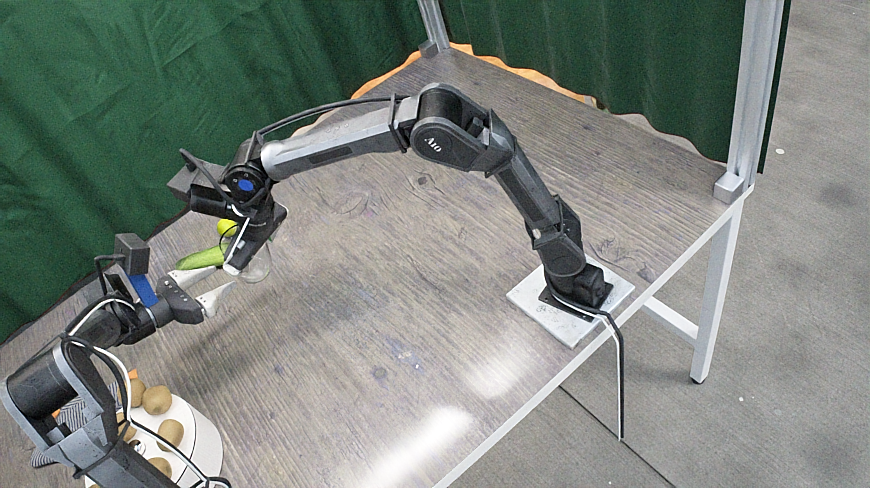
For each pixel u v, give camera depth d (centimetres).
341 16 143.6
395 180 127.3
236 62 130.1
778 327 160.3
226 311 114.3
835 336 153.3
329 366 99.1
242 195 78.8
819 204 183.7
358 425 90.1
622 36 108.4
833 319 156.7
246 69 132.9
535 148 122.4
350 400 93.5
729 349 160.4
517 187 75.2
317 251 118.9
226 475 89.8
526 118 129.9
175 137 130.8
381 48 153.7
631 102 119.6
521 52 139.8
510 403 86.0
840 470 130.5
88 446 55.4
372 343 100.0
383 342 99.5
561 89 196.8
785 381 149.5
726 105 96.7
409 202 121.4
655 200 104.4
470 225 112.5
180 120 128.6
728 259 115.9
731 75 92.0
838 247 171.3
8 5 97.7
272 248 123.2
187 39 122.2
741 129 92.3
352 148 72.4
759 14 76.9
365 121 71.9
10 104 106.2
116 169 126.8
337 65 148.0
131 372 109.5
